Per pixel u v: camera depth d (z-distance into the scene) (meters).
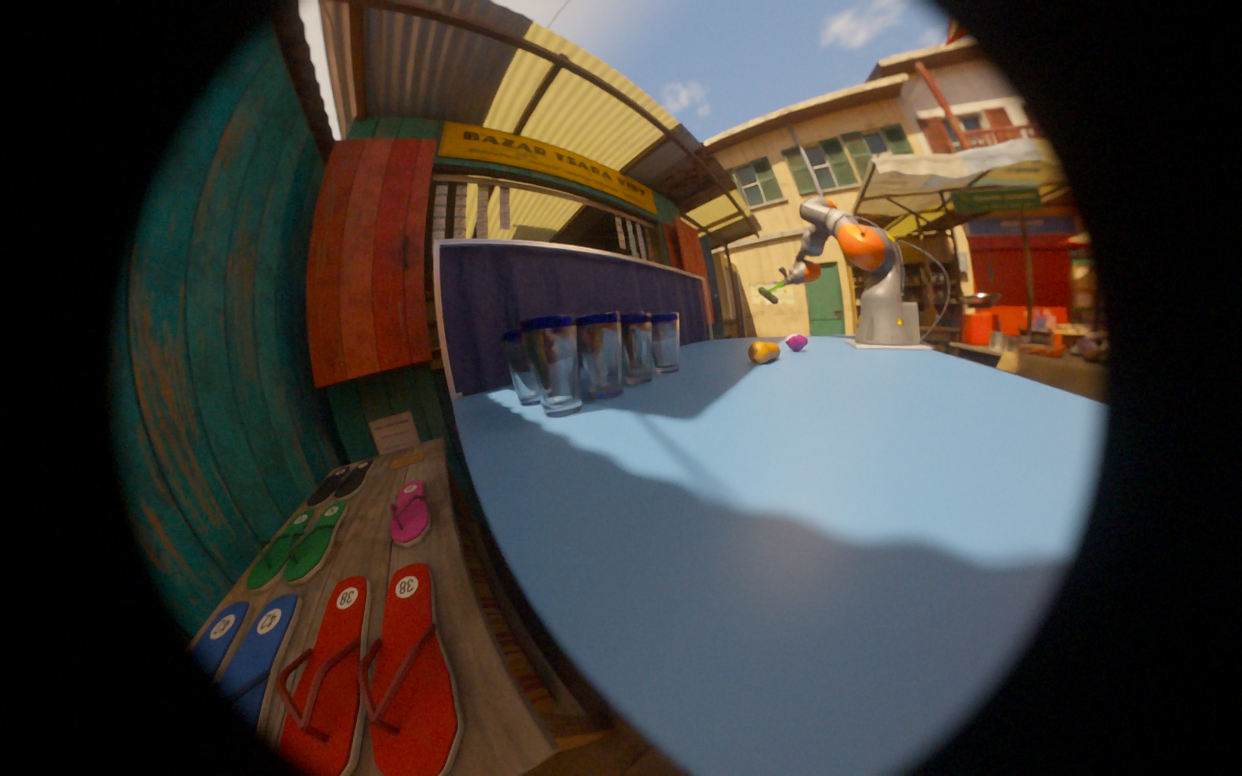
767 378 0.350
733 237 3.124
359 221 0.382
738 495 0.112
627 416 0.289
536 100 0.619
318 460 0.383
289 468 0.226
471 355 0.679
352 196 0.328
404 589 0.127
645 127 0.990
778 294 3.677
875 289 0.394
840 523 0.061
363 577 0.116
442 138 0.576
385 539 0.208
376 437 0.618
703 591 0.060
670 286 1.416
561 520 0.118
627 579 0.074
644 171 1.527
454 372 0.640
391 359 0.558
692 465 0.156
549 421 0.312
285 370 0.282
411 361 0.613
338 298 0.394
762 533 0.079
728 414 0.236
